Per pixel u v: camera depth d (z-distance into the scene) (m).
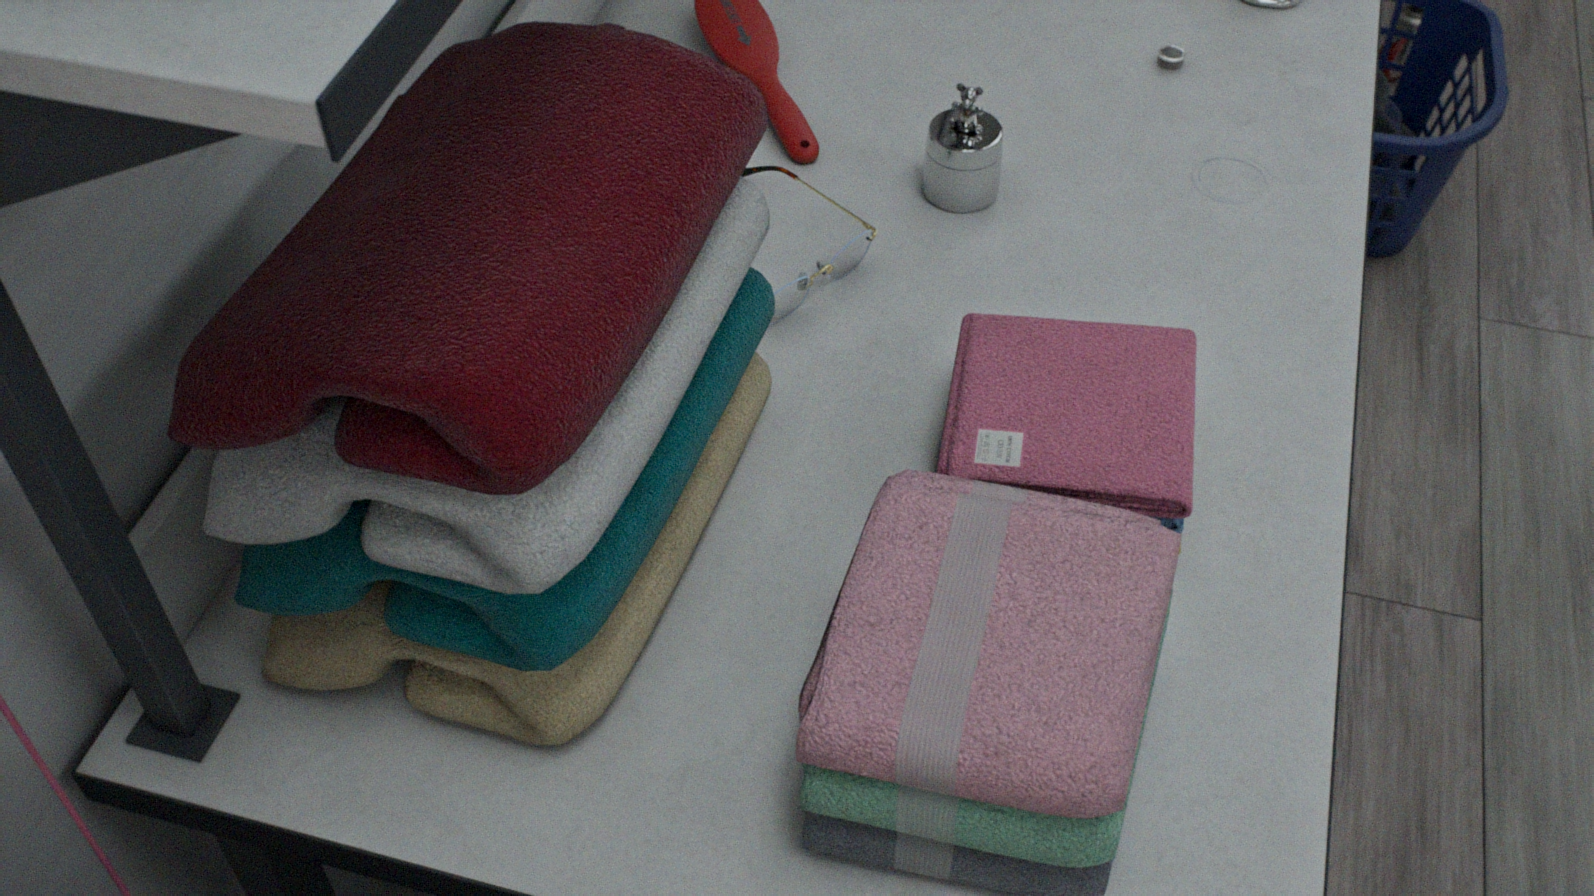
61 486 0.762
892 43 1.408
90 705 0.939
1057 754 0.774
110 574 0.815
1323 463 1.070
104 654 0.943
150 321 0.920
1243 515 1.040
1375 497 2.179
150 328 0.922
